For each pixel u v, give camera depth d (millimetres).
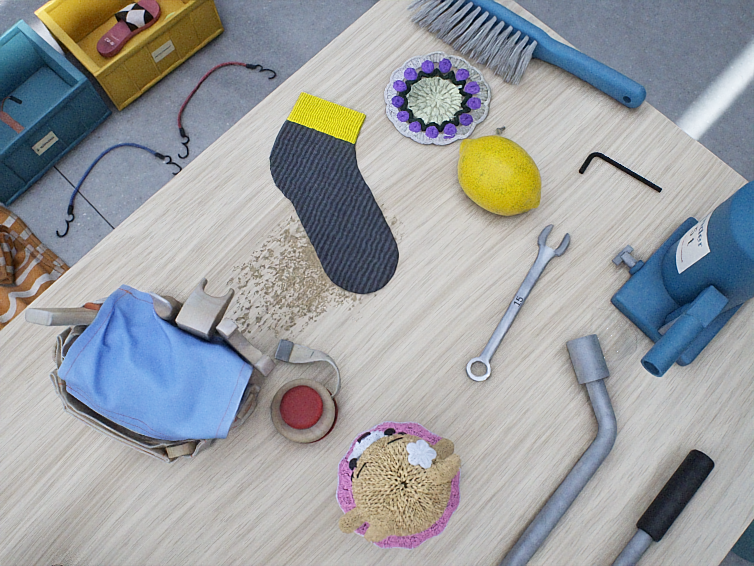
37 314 530
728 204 549
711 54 1782
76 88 1564
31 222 1645
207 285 697
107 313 567
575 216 718
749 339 678
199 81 1753
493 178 660
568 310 687
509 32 750
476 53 773
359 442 498
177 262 704
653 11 1823
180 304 600
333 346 677
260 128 751
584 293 693
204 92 1751
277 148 739
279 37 1801
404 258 705
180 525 627
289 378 668
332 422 633
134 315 585
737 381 665
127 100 1721
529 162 667
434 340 679
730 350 674
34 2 1843
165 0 1823
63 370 555
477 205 722
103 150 1703
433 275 699
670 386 664
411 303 690
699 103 1737
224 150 743
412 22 792
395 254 701
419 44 783
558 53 743
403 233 712
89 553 620
